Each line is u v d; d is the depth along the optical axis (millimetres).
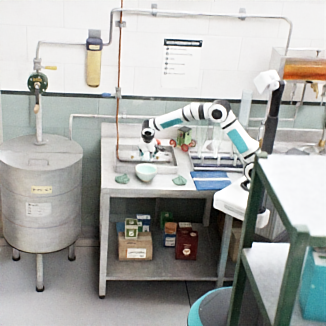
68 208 3643
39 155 3581
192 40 3758
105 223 3555
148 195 3490
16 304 3731
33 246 3671
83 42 3651
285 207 1598
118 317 3687
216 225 4366
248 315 3160
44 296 3812
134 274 3786
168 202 4317
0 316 3629
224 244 3702
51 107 3896
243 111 4023
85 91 3863
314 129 4104
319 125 4122
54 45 3705
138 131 3985
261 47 3822
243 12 3648
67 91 3853
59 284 3926
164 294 3910
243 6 3689
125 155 3752
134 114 3967
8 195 3574
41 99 3864
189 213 4377
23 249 3697
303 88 3870
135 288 3943
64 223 3668
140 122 3998
